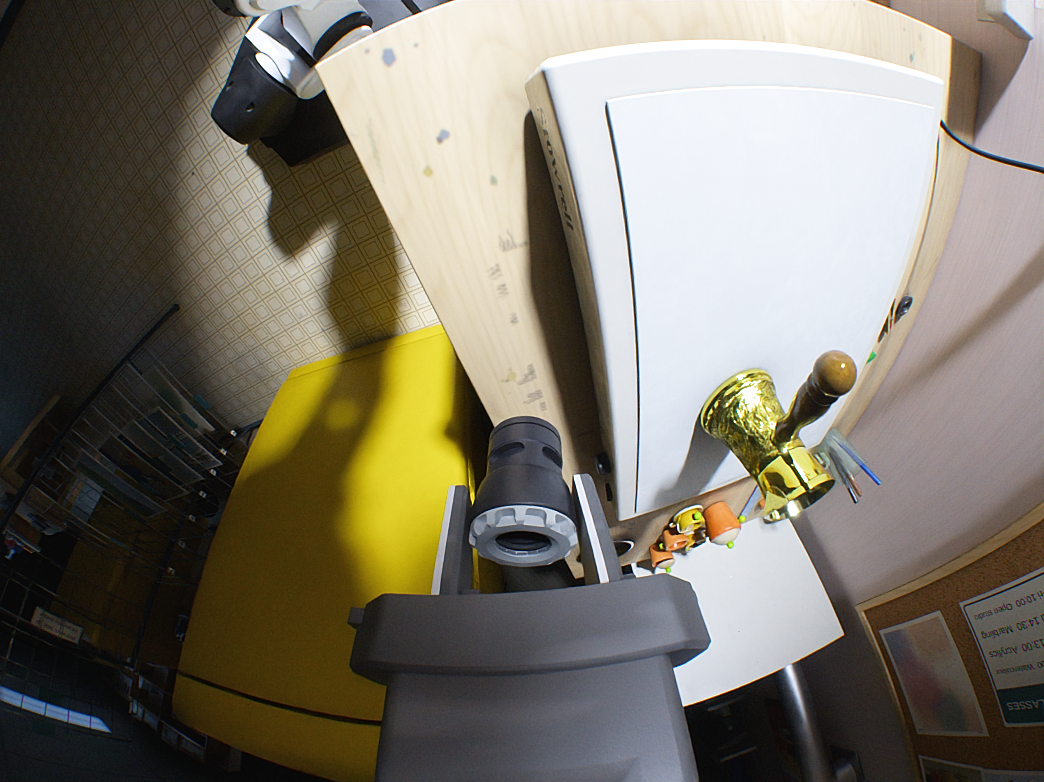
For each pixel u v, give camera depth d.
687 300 0.183
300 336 1.168
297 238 0.909
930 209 0.160
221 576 0.617
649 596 0.080
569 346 0.281
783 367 0.232
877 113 0.083
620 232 0.155
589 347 0.258
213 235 0.830
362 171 0.805
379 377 1.043
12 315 0.664
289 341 1.175
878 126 0.088
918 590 0.274
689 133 0.116
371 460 0.797
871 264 0.159
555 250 0.220
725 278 0.173
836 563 0.548
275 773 1.681
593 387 0.318
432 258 0.217
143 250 0.778
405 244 0.208
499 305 0.248
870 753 0.254
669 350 0.210
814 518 0.644
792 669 0.585
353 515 0.690
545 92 0.111
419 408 0.893
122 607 0.943
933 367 0.261
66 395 1.116
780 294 0.181
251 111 0.413
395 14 0.427
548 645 0.074
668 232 0.153
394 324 1.188
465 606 0.086
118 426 1.363
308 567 0.611
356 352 1.200
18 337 0.754
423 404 0.900
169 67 0.415
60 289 0.724
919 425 0.303
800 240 0.152
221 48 0.442
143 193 0.646
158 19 0.292
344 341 1.212
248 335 1.125
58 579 3.056
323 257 0.972
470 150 0.169
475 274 0.229
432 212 0.195
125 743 0.926
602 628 0.075
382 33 0.113
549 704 0.062
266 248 0.909
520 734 0.057
